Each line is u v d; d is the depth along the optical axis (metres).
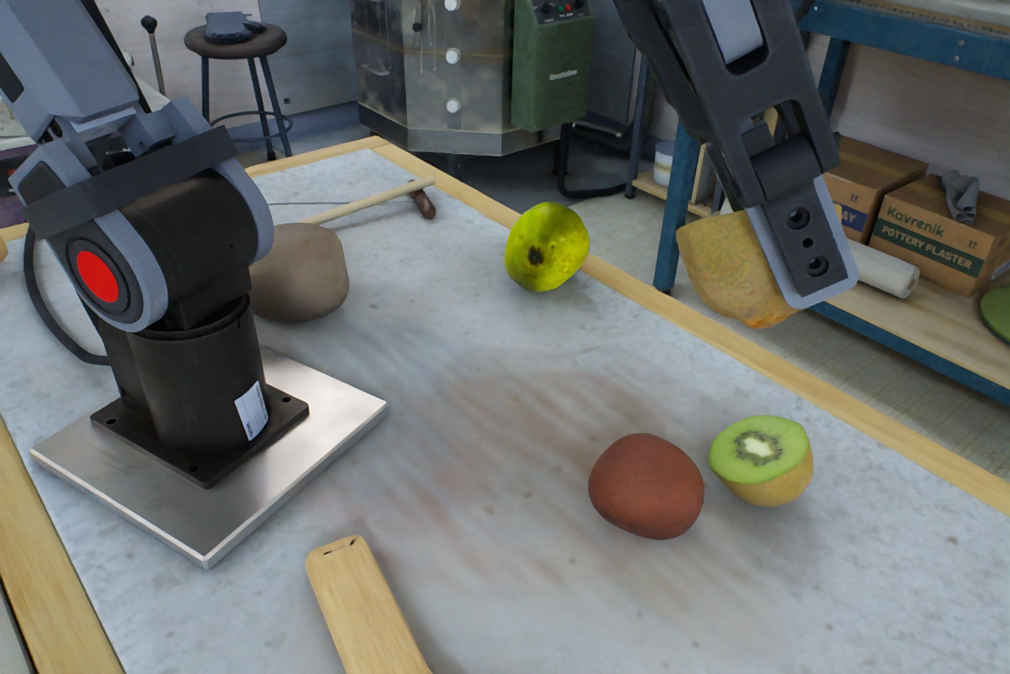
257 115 2.885
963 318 1.724
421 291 0.613
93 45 0.364
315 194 0.750
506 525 0.422
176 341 0.392
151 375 0.407
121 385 0.455
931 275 1.844
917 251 1.851
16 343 0.541
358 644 0.343
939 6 1.444
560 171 2.564
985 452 1.695
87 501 0.426
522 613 0.377
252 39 2.373
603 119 3.070
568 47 2.276
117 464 0.435
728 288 0.245
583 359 0.547
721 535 0.421
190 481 0.426
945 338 1.657
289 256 0.525
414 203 0.741
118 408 0.466
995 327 1.666
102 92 0.362
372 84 2.481
